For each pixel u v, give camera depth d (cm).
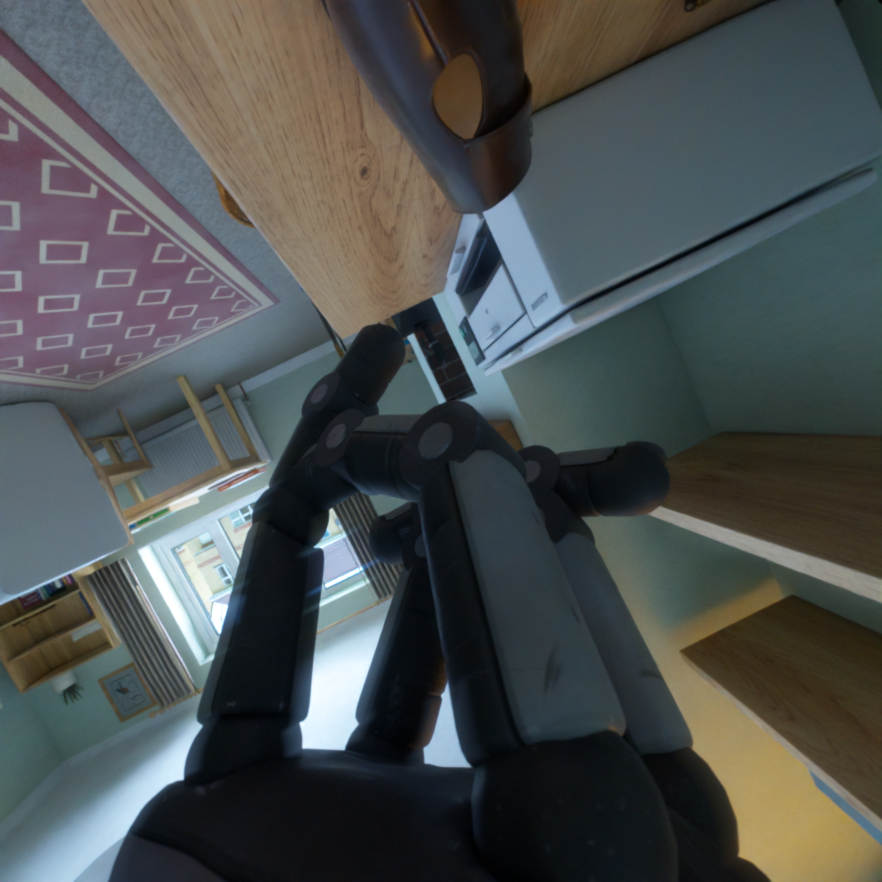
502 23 19.6
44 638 354.9
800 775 91.3
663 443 85.5
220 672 7.5
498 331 56.6
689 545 87.1
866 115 36.9
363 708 9.7
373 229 42.4
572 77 33.5
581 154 35.7
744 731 90.1
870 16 39.1
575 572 8.2
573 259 36.1
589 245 36.1
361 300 61.9
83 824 272.7
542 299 39.8
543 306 40.3
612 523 85.8
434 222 47.5
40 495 198.0
